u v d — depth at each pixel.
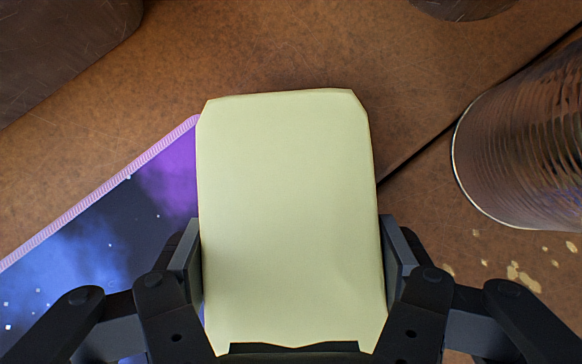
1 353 0.196
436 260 0.198
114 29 0.188
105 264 0.198
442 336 0.089
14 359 0.091
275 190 0.138
